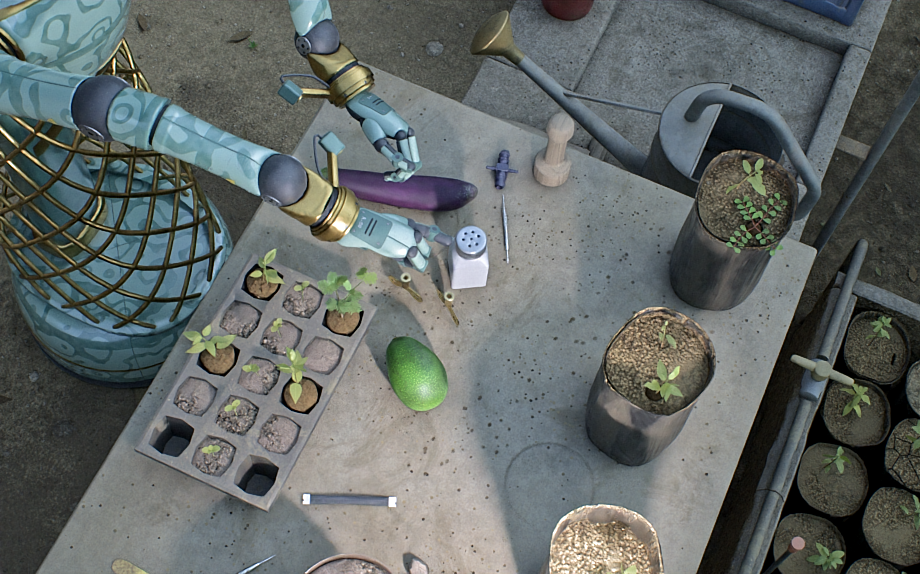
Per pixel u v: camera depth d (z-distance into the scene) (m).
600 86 2.317
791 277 1.775
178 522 1.584
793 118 2.310
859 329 2.391
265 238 1.757
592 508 1.416
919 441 2.221
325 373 1.628
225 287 1.723
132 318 2.267
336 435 1.643
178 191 2.161
